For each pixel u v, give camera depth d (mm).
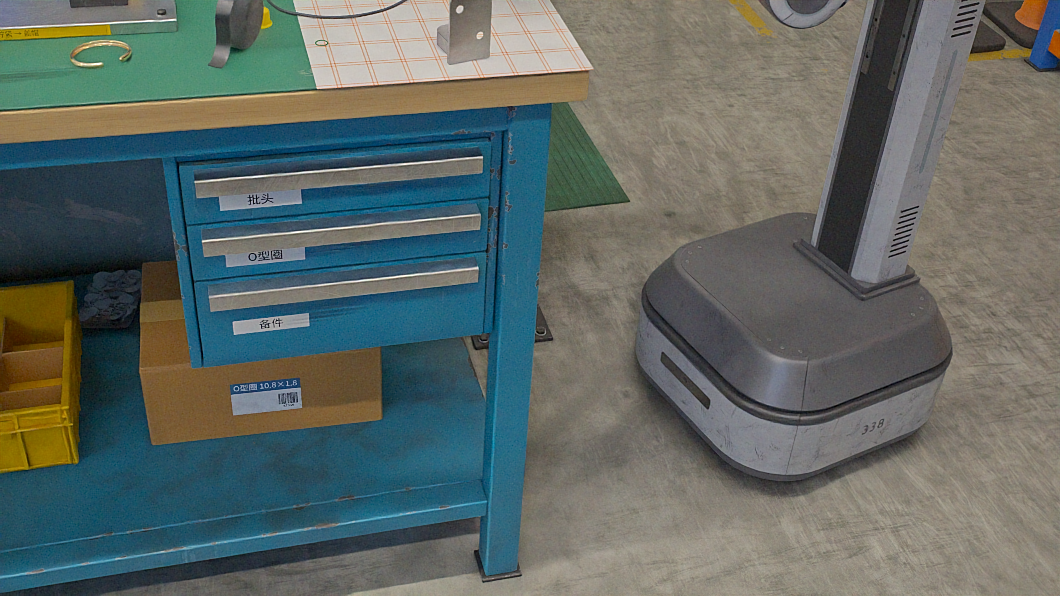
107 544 1704
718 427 2047
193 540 1717
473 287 1568
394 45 1389
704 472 2102
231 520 1749
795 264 2145
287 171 1379
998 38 3490
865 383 1987
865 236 2037
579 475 2080
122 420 1896
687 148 2961
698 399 2076
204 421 1848
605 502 2035
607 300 2469
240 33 1343
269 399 1850
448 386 1998
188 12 1428
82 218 2140
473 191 1482
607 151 2929
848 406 1978
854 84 1965
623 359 2326
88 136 1272
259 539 1731
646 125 3038
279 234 1420
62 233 2147
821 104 3173
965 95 3254
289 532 1739
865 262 2062
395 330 1577
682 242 2645
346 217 1453
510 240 1524
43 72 1296
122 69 1311
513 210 1498
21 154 1303
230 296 1453
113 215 2151
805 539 1996
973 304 2526
